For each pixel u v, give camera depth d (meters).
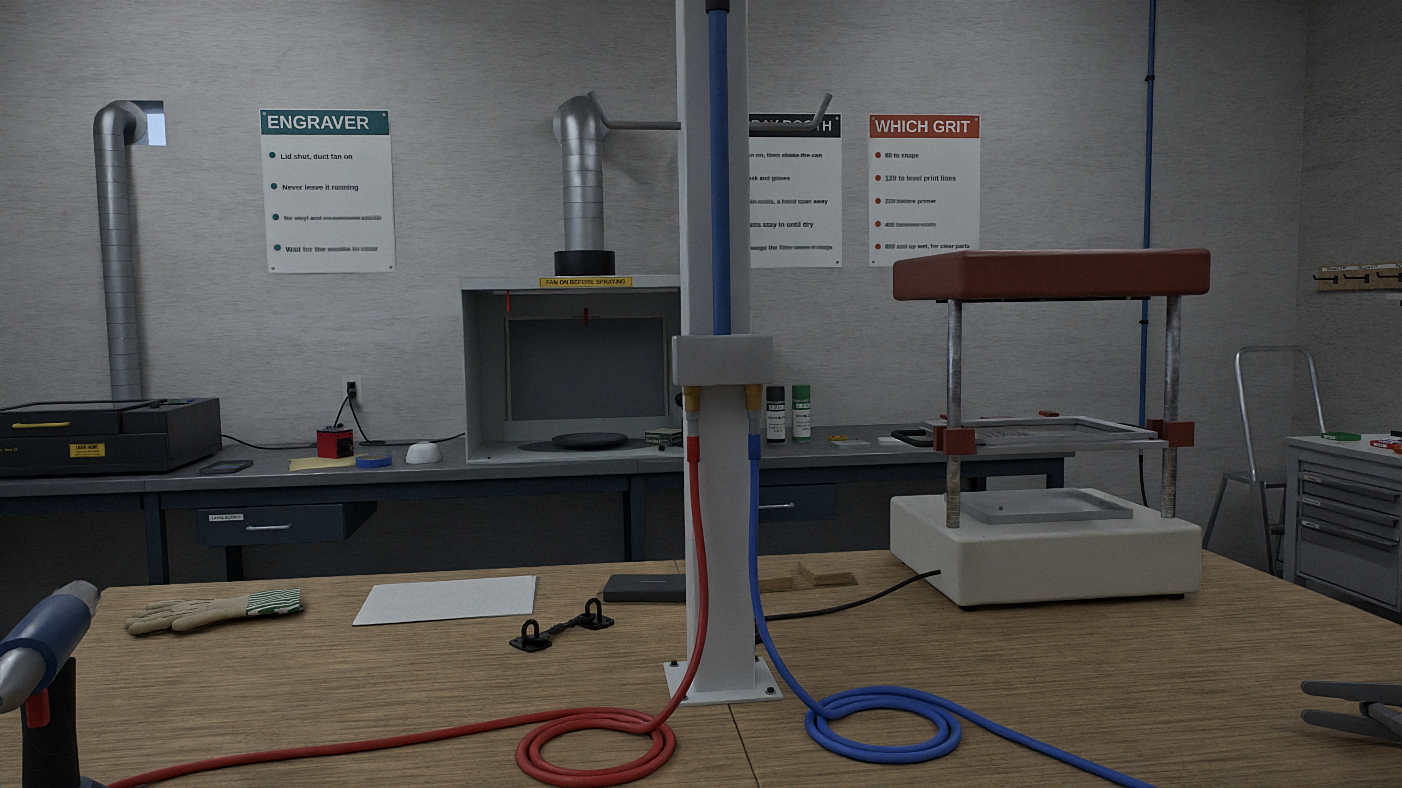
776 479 3.157
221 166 3.531
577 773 0.997
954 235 3.892
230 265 3.565
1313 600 1.554
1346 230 3.828
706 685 1.213
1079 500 1.683
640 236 3.741
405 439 3.699
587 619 1.476
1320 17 3.931
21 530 3.556
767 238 3.799
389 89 3.579
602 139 3.686
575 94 3.664
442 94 3.604
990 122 3.874
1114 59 3.914
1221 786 0.967
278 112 3.535
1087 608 1.532
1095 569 1.530
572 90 3.661
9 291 3.480
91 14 3.433
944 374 3.943
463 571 1.810
